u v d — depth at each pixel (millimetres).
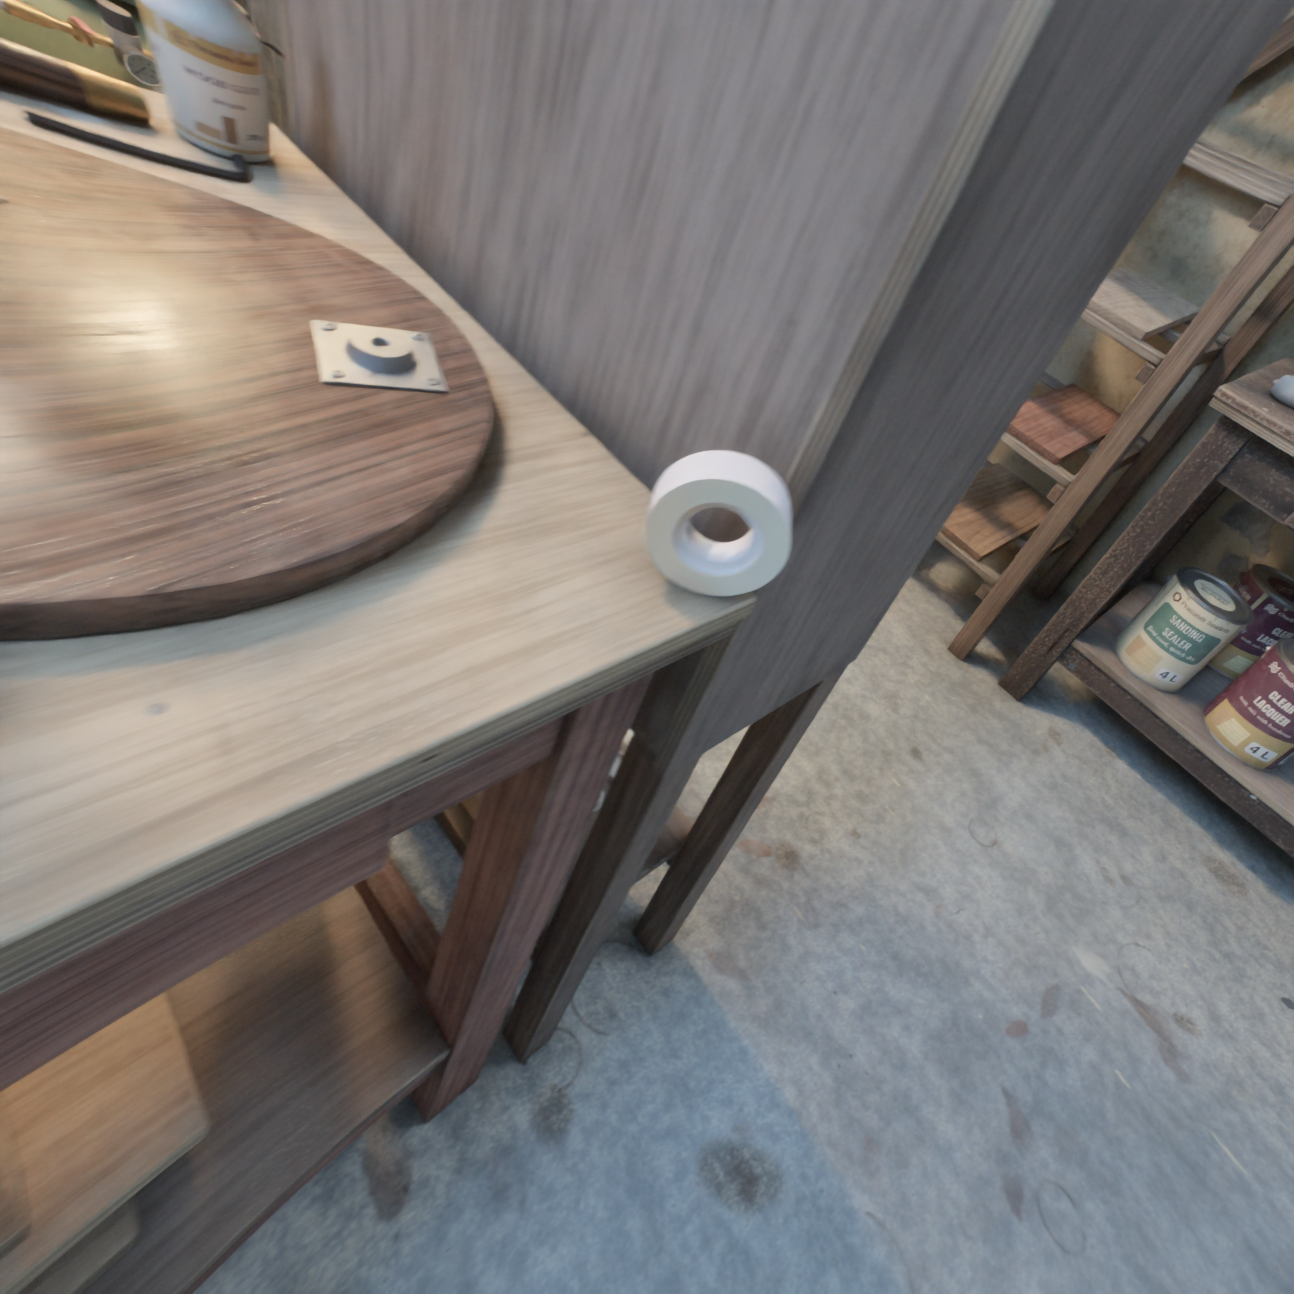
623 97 492
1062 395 1989
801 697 836
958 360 503
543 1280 911
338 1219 895
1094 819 1710
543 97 537
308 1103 778
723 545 493
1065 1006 1359
